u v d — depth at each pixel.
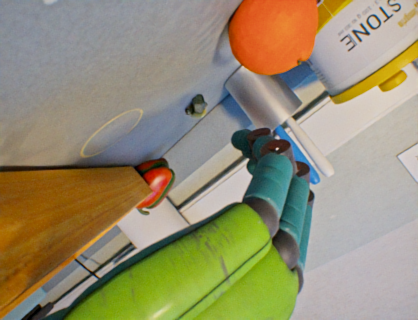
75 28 0.078
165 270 0.067
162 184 0.399
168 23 0.116
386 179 0.473
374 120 0.428
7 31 0.063
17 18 0.062
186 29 0.134
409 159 0.449
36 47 0.073
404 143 0.448
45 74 0.086
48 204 0.123
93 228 0.143
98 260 0.766
